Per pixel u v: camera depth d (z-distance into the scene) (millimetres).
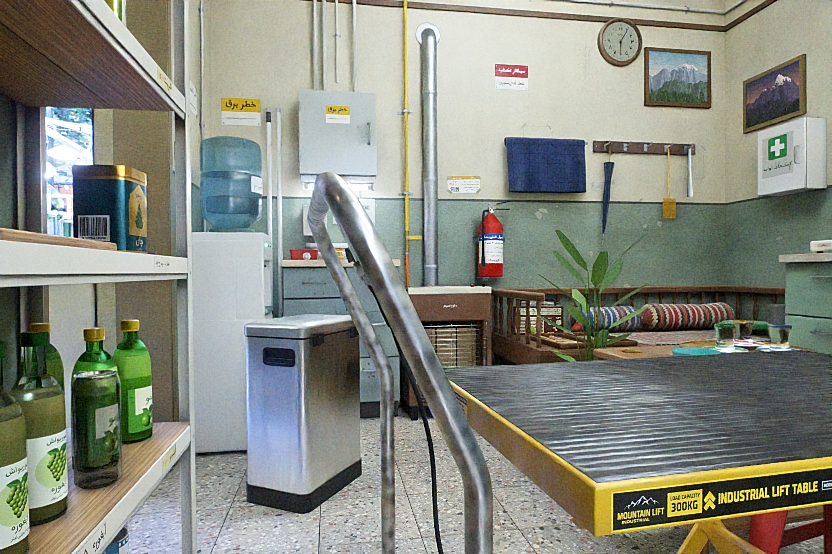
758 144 2939
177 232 1143
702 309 3110
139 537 1548
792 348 1379
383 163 3024
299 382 1689
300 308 2669
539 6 3157
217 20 2867
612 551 1452
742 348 1392
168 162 2089
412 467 2091
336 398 1856
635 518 375
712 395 621
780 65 2921
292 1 2928
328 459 1808
